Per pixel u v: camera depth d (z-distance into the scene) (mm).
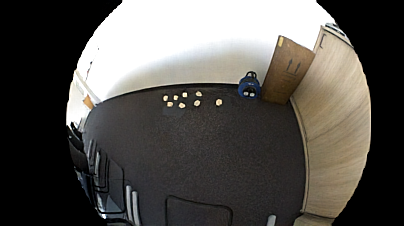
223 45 511
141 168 508
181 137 648
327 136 293
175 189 458
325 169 240
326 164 247
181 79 822
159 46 477
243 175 507
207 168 539
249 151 583
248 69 671
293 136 609
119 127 705
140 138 642
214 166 545
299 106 645
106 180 321
